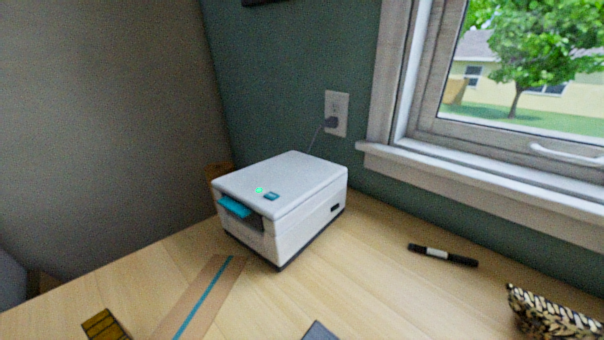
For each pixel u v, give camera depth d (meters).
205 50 0.862
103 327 0.228
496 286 0.368
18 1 0.520
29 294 0.600
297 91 0.641
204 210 1.083
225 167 0.956
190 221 1.043
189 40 0.811
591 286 0.366
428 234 0.477
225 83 0.890
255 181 0.381
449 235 0.479
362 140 0.533
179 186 0.951
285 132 0.752
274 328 0.287
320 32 0.518
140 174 0.824
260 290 0.333
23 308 0.288
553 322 0.271
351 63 0.496
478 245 0.456
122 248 0.856
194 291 0.324
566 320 0.268
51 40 0.574
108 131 0.717
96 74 0.656
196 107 0.903
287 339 0.276
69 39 0.596
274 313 0.304
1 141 0.564
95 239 0.781
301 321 0.297
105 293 0.313
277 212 0.307
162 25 0.738
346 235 0.456
